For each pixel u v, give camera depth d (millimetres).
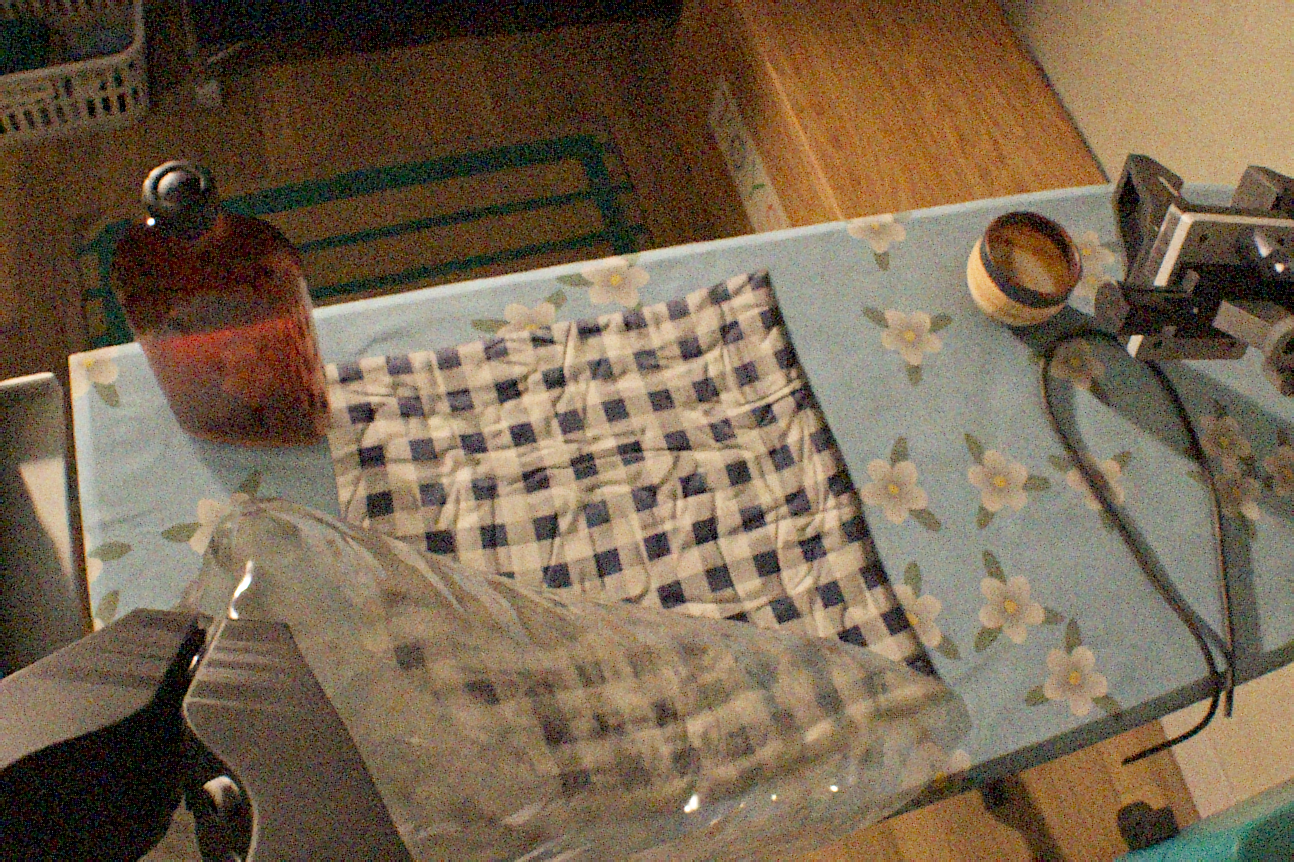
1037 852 1491
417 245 1799
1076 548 695
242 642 135
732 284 748
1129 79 1435
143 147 1817
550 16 2092
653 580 644
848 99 1491
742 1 1552
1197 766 1536
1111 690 653
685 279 746
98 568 597
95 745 115
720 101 1736
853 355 738
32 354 1611
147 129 1836
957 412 729
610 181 1918
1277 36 1179
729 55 1665
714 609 641
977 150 1485
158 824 127
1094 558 694
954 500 698
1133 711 650
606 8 2124
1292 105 1183
